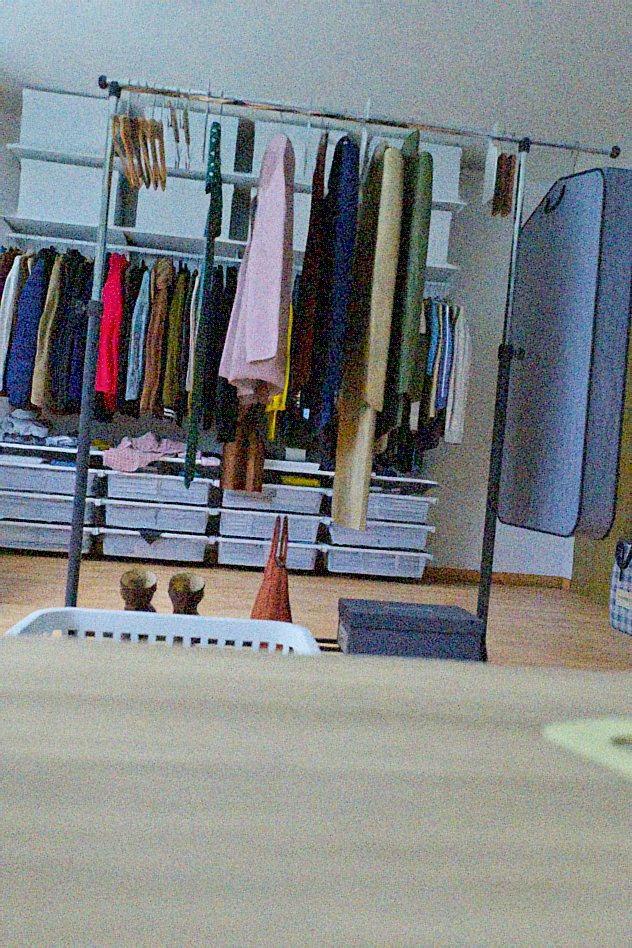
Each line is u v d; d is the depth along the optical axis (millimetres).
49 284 3984
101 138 4176
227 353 2294
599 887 283
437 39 3367
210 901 252
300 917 248
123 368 4013
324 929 242
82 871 263
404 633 2000
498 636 3165
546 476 2059
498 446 2108
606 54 3368
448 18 3206
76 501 1996
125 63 3814
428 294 4743
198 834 296
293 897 259
